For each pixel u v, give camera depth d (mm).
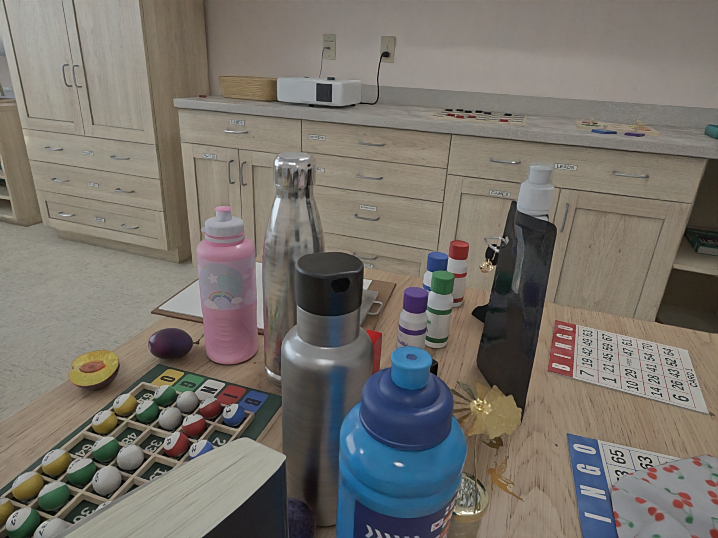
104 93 2375
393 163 1864
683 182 1553
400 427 237
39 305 2199
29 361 1810
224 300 560
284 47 2473
